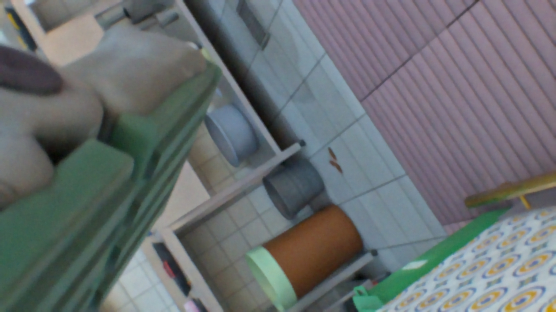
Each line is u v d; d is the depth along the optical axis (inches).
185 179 150.50
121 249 2.47
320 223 159.87
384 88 110.64
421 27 92.12
